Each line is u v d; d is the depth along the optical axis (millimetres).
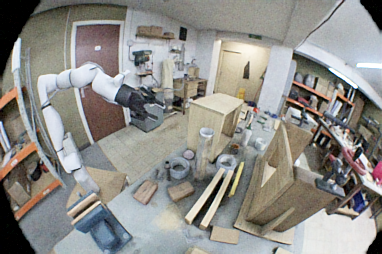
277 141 515
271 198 280
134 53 1658
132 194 443
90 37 909
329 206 940
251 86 4414
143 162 1577
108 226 252
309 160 1967
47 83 196
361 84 1003
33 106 464
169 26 2038
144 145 1883
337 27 499
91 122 1520
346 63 1150
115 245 223
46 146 775
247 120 1279
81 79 235
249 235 341
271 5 829
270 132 1112
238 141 910
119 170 1364
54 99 797
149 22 1608
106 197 527
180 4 1289
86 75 249
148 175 552
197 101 611
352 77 1176
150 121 2104
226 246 306
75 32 644
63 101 951
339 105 2348
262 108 3129
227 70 4725
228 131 915
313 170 1697
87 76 255
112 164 1413
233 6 1186
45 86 189
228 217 417
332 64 1487
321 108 2765
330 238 481
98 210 244
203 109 571
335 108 2698
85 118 1395
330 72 2350
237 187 556
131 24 1341
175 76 3008
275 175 342
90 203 264
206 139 395
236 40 2730
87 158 1356
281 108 3147
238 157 753
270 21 1317
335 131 1472
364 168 72
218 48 3190
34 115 496
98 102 1534
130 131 2153
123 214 352
